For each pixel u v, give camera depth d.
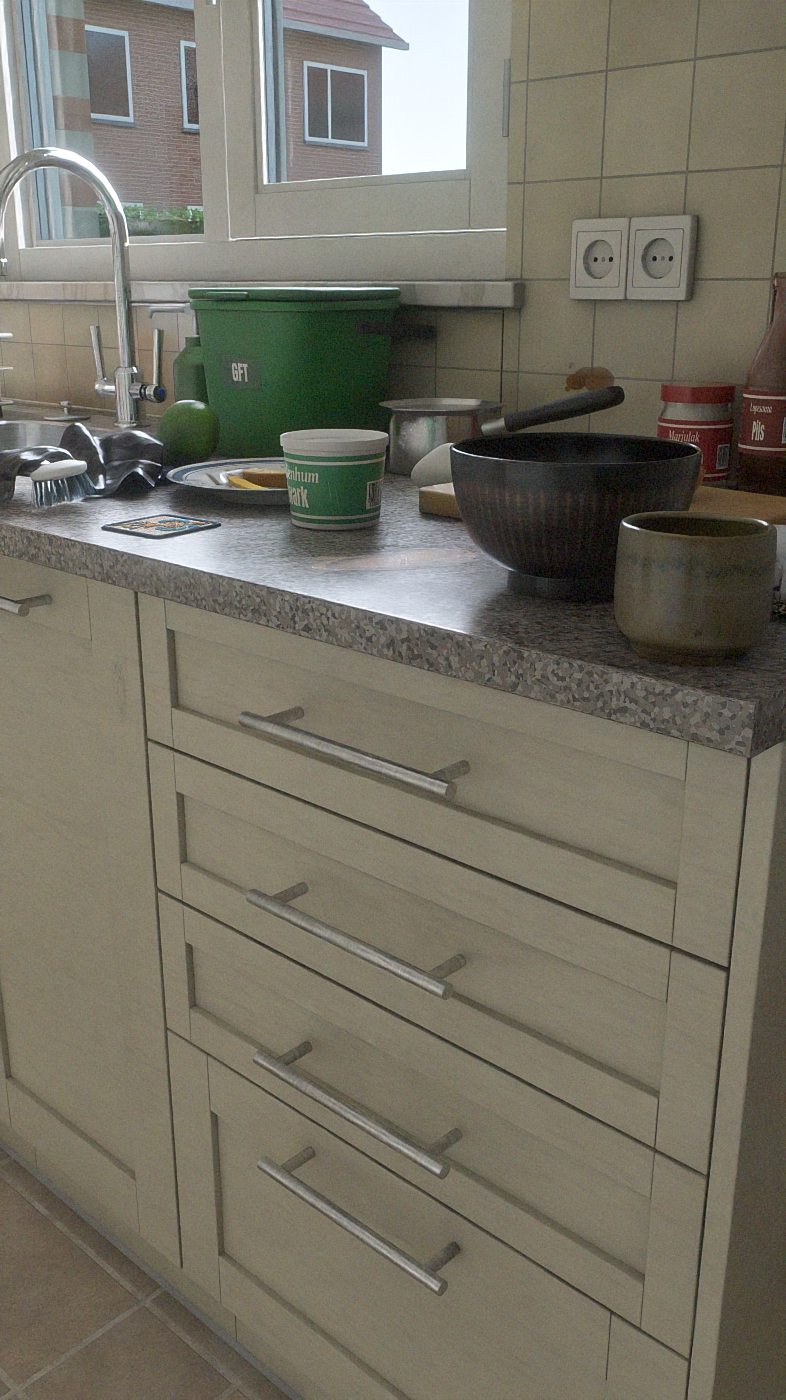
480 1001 0.875
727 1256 0.761
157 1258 1.436
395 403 1.400
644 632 0.676
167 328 1.825
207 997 1.122
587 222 1.292
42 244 2.173
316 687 0.917
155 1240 1.287
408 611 0.789
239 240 1.821
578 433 0.898
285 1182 1.010
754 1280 0.806
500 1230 0.906
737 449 1.251
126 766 1.109
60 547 1.025
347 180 1.630
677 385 1.189
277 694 0.950
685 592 0.655
